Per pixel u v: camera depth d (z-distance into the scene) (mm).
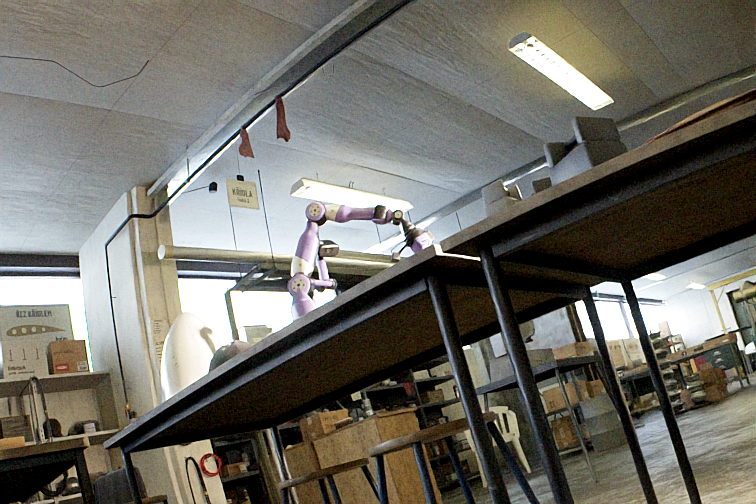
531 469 7332
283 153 4811
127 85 3019
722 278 21025
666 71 5664
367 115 4768
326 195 5416
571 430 7549
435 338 1953
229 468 5219
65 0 2068
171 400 1537
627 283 1835
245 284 4948
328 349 1593
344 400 7286
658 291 19446
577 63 5050
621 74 5491
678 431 1813
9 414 3642
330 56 3340
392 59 4135
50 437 3795
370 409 5350
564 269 1453
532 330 4877
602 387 8045
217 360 1527
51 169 3304
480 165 6556
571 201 1096
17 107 2542
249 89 3750
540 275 1581
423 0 3586
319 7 3252
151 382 4077
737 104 968
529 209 1075
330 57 3347
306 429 5181
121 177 3933
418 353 2116
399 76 4394
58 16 2133
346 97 4390
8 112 2521
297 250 1746
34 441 3481
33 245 4056
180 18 2737
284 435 6483
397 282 1231
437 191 6888
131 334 4154
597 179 1026
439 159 6057
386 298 1260
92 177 3710
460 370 1197
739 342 21093
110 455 4463
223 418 2036
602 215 1237
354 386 2251
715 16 4790
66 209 3892
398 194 6567
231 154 4455
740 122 939
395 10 3148
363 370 2080
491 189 1139
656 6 4459
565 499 1137
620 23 4607
